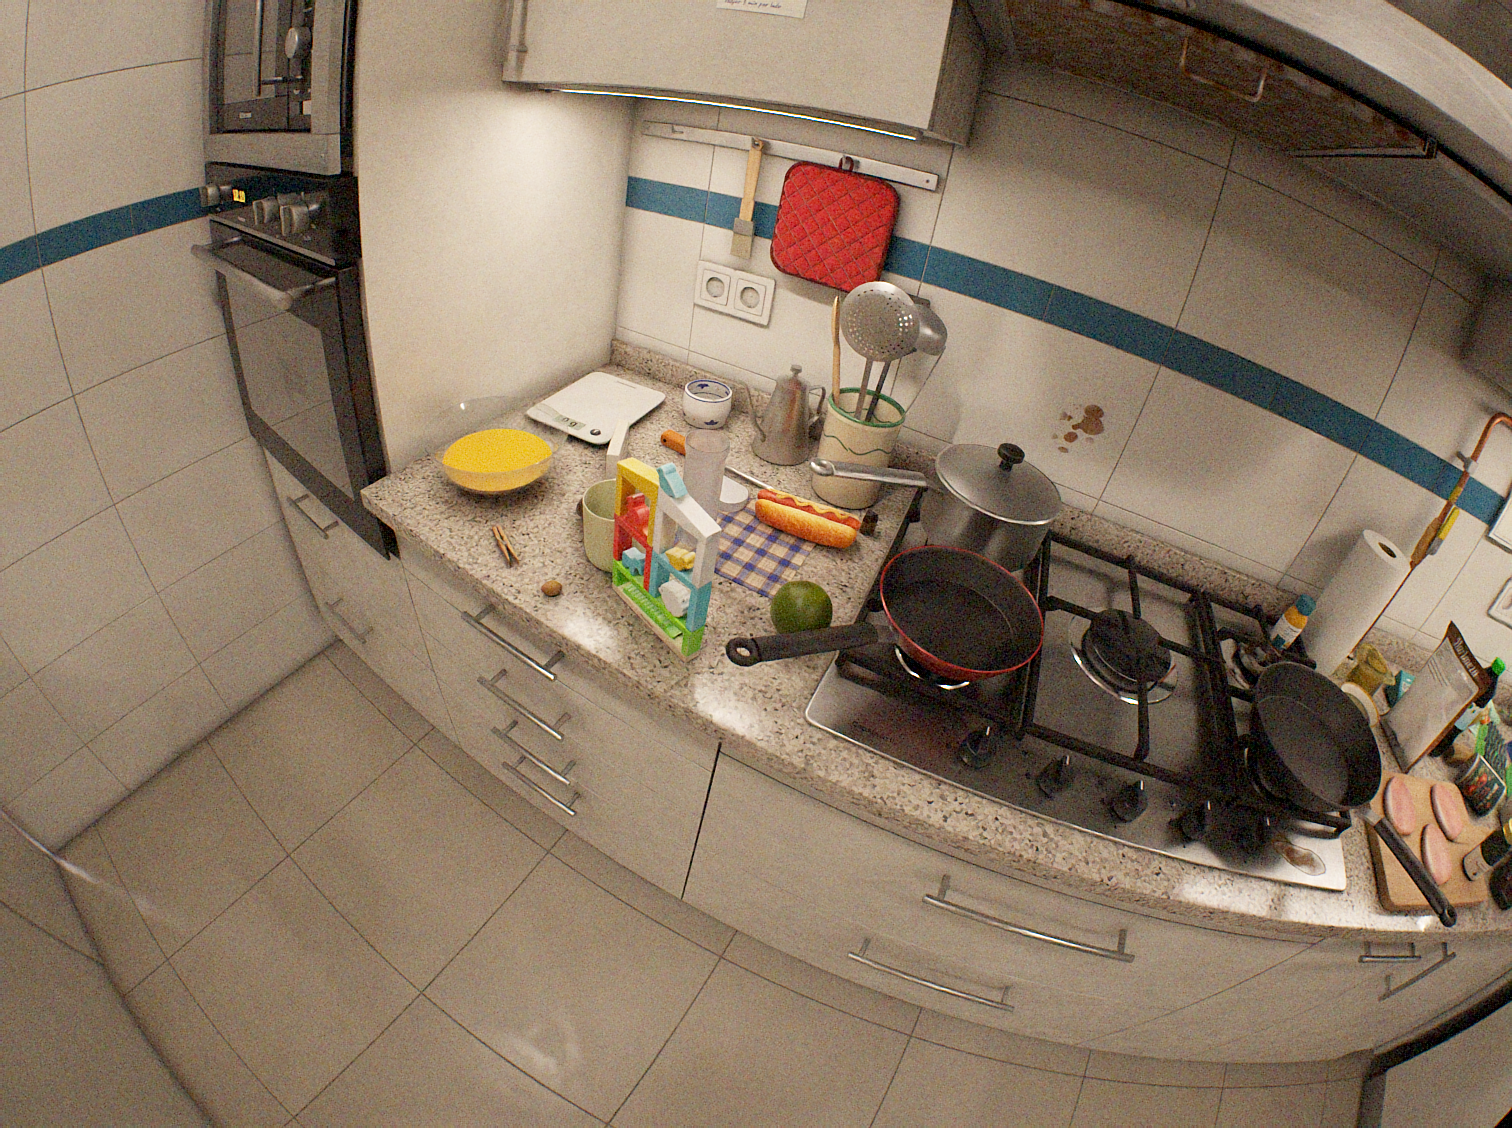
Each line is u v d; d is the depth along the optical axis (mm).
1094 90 672
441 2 582
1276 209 602
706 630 664
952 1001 728
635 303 1176
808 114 621
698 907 947
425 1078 574
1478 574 528
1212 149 621
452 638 890
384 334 719
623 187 1071
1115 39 418
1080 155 719
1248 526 773
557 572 703
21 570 567
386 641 1104
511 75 714
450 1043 659
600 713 742
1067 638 705
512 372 985
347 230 613
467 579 684
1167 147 654
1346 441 644
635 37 617
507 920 934
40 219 501
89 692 718
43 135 450
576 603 666
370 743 1212
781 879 735
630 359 1215
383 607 1018
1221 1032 479
